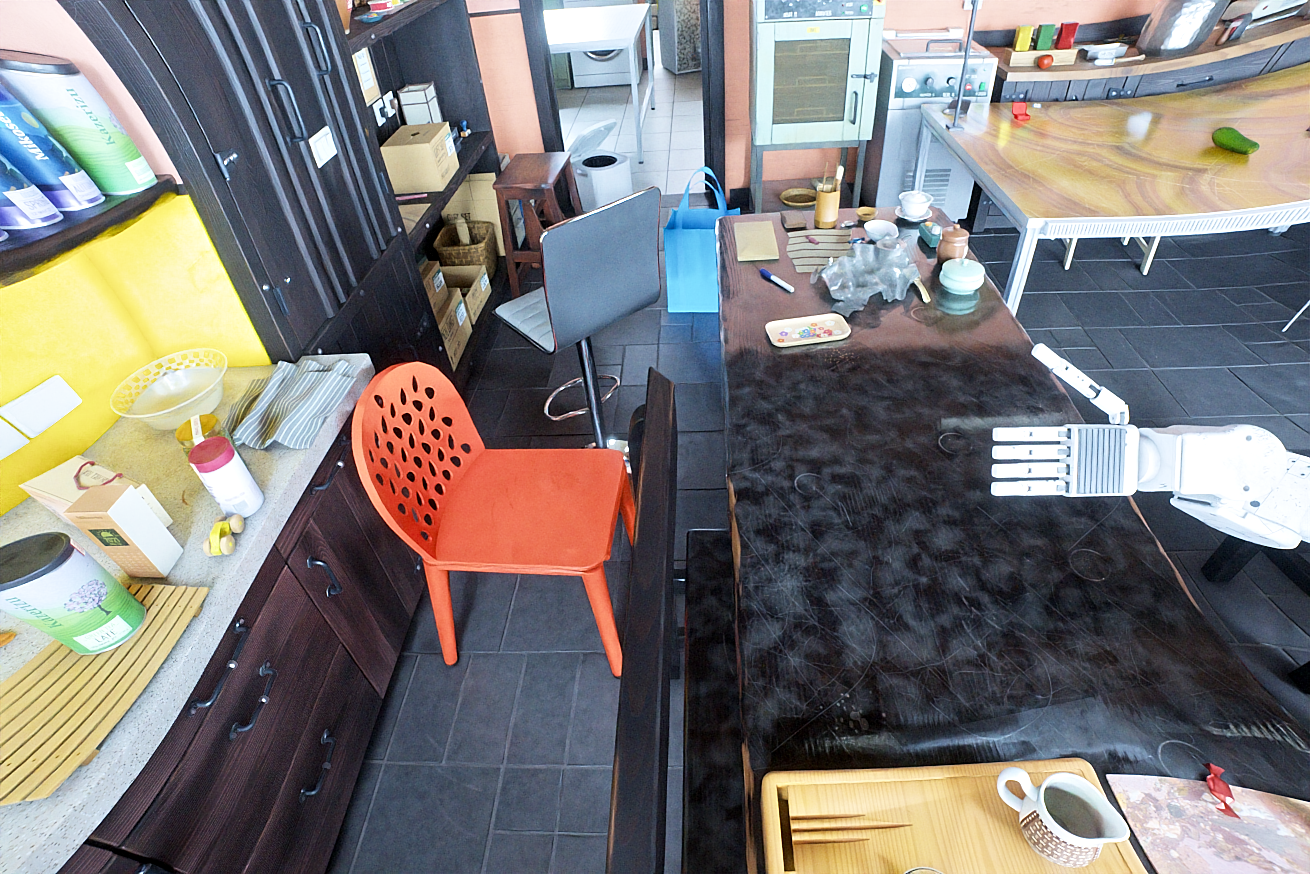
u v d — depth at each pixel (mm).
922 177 3148
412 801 1543
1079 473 730
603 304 1721
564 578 2001
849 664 940
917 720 873
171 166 1280
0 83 1095
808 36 2919
